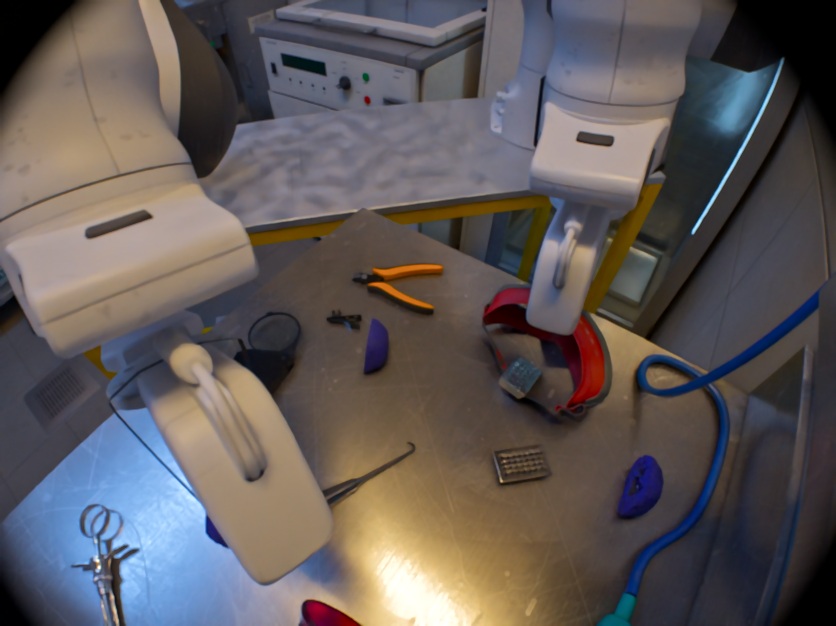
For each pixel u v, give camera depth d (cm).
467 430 42.3
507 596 33.2
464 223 161.7
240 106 210.8
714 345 70.4
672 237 161.0
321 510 14.5
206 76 22.3
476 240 164.0
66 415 138.5
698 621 29.4
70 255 10.7
